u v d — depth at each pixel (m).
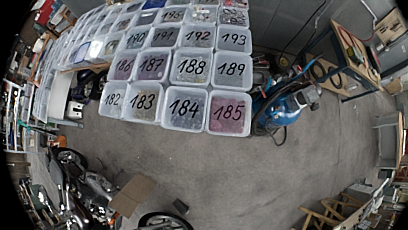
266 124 1.035
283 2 0.823
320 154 1.372
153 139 1.361
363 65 0.658
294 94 0.737
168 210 1.222
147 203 1.224
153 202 1.231
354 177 1.292
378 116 1.396
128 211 0.789
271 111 0.917
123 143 1.337
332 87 1.329
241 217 1.230
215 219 1.221
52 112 0.783
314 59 0.691
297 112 0.893
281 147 1.382
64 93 0.988
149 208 1.212
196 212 1.232
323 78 1.050
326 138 1.410
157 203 1.232
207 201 1.262
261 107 0.887
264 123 1.122
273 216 1.228
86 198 0.636
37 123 0.810
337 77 1.366
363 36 0.642
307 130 1.423
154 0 0.667
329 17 0.740
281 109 0.883
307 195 1.273
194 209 1.239
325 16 0.758
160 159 1.328
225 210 1.246
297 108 0.748
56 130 1.284
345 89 1.332
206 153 1.355
